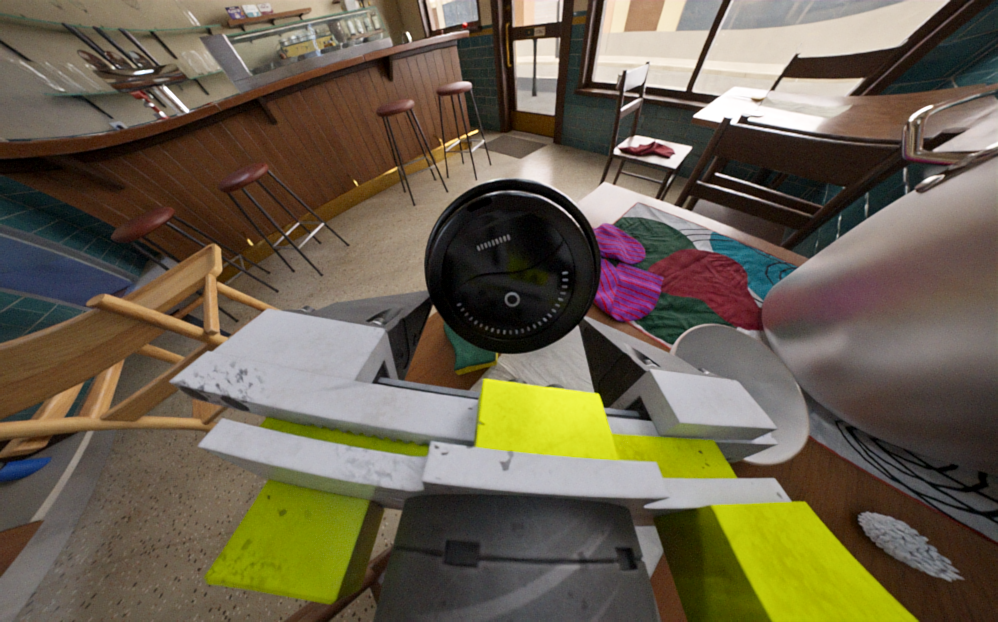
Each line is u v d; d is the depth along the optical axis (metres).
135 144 1.101
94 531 0.840
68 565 0.789
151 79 1.132
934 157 0.170
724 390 0.072
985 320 0.137
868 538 0.178
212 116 1.245
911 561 0.159
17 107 1.622
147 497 0.892
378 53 1.539
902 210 0.175
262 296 1.643
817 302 0.224
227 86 2.159
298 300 1.557
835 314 0.205
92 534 0.835
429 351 0.359
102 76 1.056
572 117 2.247
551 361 0.326
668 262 0.405
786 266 0.368
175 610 0.674
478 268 0.100
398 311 0.090
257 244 1.744
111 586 0.733
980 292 0.137
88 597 0.727
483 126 3.182
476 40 2.355
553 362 0.325
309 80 1.476
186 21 1.805
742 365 0.259
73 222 1.947
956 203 0.150
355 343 0.062
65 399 0.371
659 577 0.186
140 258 2.345
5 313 1.307
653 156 1.242
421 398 0.052
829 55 0.973
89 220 1.993
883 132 0.628
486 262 0.099
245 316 1.539
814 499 0.198
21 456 0.950
